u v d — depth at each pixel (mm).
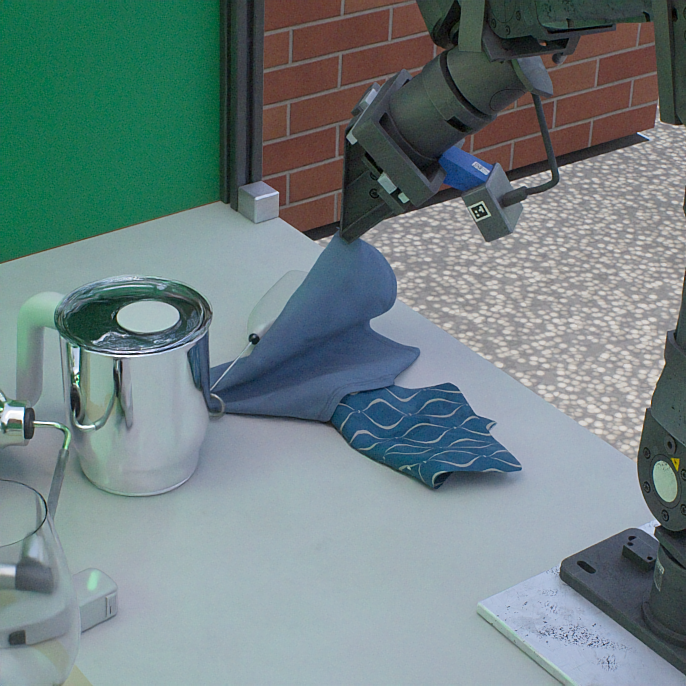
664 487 1065
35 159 1501
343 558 1186
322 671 1087
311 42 3302
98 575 1123
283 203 3442
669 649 1085
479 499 1249
